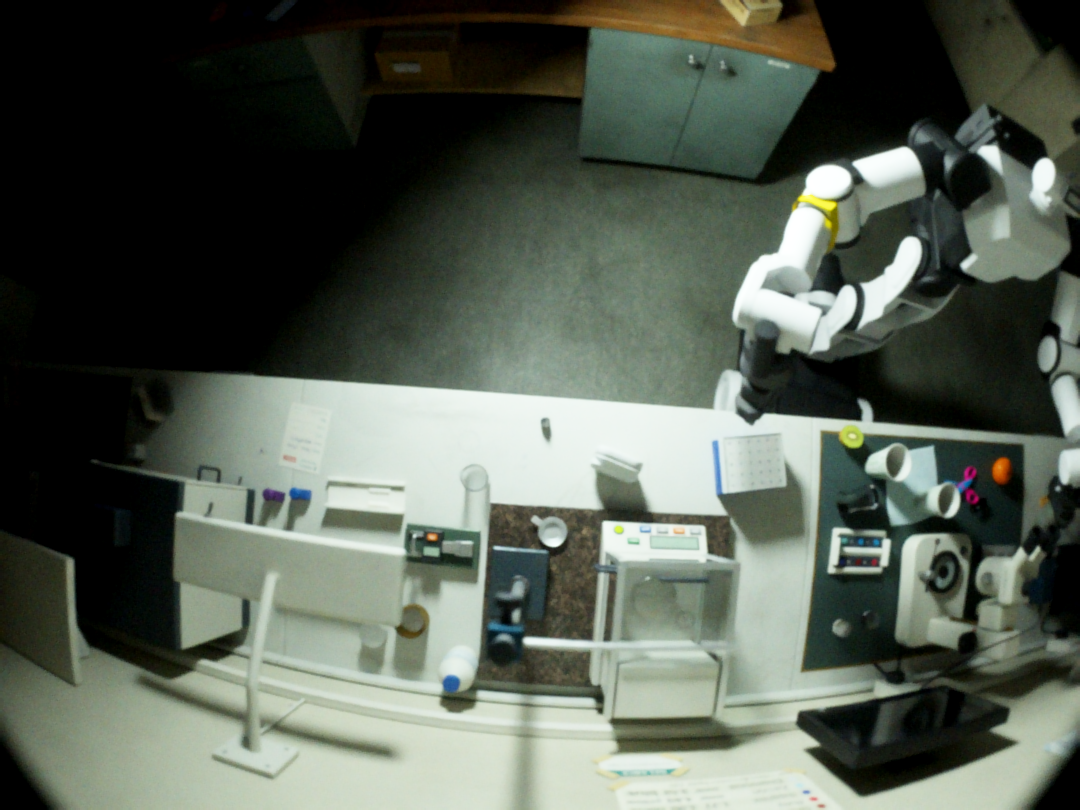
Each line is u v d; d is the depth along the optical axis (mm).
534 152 2270
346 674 1077
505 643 563
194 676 874
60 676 617
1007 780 462
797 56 1366
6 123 1438
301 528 1169
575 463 1195
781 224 2221
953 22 2185
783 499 1181
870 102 2368
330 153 2279
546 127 2293
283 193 2247
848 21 2489
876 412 2085
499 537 1140
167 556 841
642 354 2121
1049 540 742
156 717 644
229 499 1052
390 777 671
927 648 1110
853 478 1187
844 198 791
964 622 947
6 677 509
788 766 728
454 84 2087
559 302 2154
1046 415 2082
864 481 1186
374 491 1174
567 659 1097
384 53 1913
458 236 2201
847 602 1138
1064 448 1194
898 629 1101
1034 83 1652
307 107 1835
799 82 1510
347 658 1120
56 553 662
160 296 2170
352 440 1202
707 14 1376
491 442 1202
